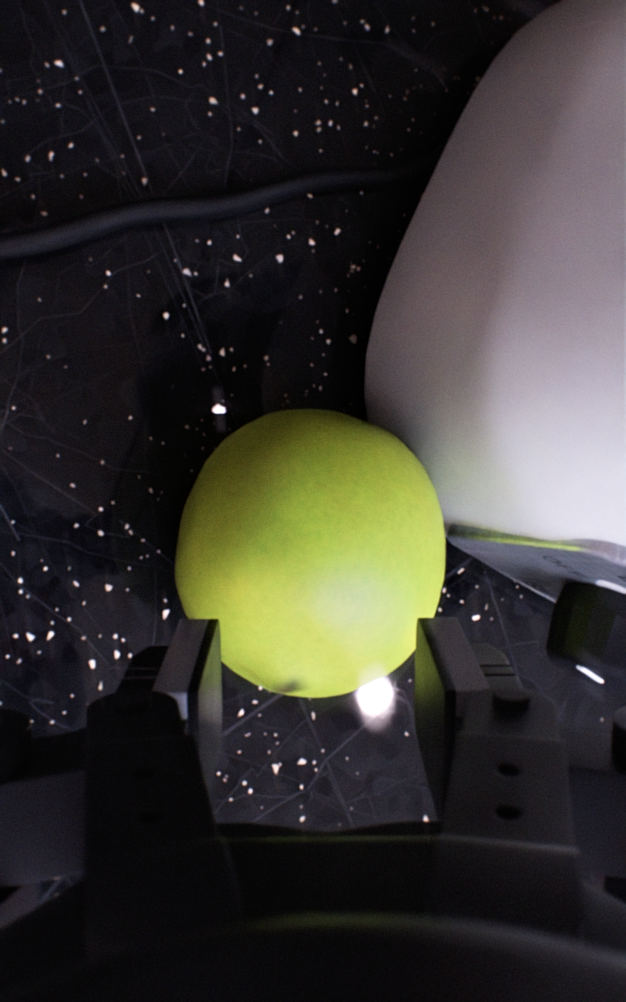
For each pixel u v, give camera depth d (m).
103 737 0.124
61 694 0.262
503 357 0.223
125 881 0.080
